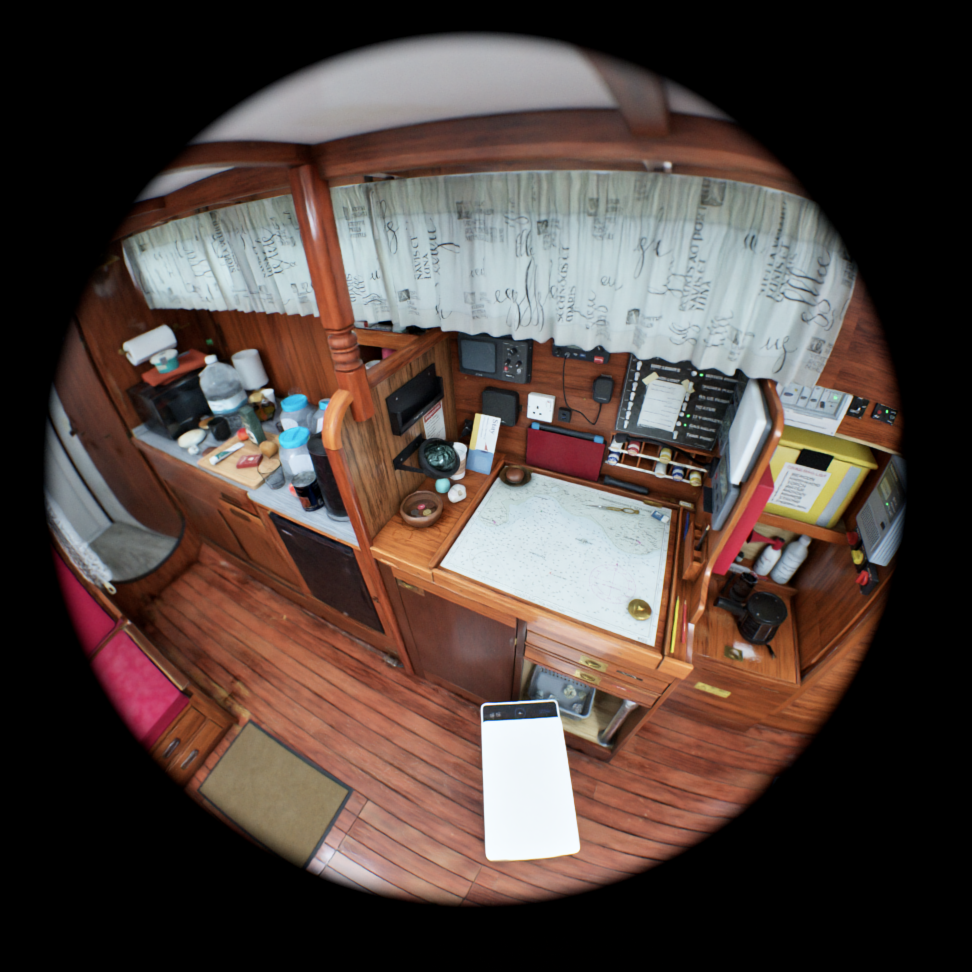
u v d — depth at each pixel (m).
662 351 0.807
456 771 1.389
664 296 0.733
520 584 1.011
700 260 0.657
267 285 1.209
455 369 1.349
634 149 0.430
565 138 0.455
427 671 1.606
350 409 0.931
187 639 1.834
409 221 0.852
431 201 0.796
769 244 0.574
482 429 1.368
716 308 0.689
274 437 1.640
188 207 0.815
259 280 1.195
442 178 0.765
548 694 1.504
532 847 0.864
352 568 1.340
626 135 0.423
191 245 1.236
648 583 0.993
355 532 1.098
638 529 1.144
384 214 0.855
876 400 0.670
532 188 0.715
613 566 1.043
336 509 1.213
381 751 1.450
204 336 1.984
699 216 0.608
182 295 1.426
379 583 1.239
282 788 1.314
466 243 0.834
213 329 1.910
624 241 0.689
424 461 1.122
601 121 0.425
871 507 0.916
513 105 0.435
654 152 0.422
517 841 0.878
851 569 1.045
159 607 1.984
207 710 1.352
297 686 1.663
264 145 0.527
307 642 1.839
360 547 1.141
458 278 0.906
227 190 0.737
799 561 1.357
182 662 1.731
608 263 0.748
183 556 2.166
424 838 1.204
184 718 1.250
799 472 1.099
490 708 1.185
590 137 0.442
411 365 1.122
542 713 1.164
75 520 2.274
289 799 1.283
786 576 1.420
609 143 0.438
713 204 0.587
